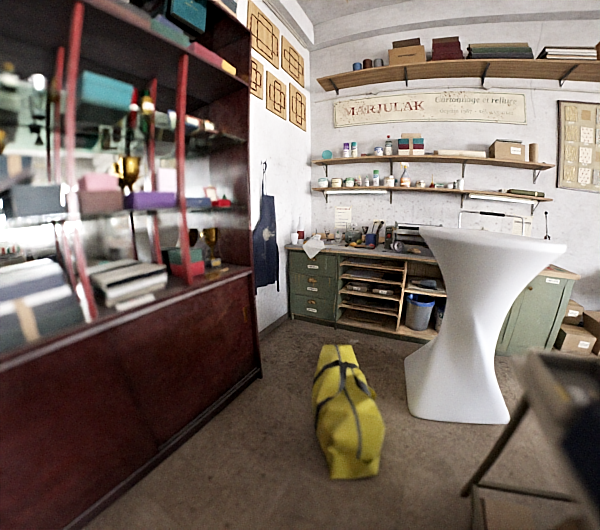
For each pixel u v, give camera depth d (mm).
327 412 956
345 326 2303
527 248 708
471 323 1088
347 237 2379
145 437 779
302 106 2255
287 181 2245
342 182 2541
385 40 1819
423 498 698
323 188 2447
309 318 2487
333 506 722
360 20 1761
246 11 1260
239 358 1400
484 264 886
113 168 798
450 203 2048
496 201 1810
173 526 587
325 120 2424
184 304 997
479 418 1023
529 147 1439
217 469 883
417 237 1928
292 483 836
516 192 1556
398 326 2017
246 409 1297
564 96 1179
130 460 700
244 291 1385
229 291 1266
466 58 1454
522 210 1695
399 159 2079
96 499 538
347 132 2352
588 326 1288
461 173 1916
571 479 195
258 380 1577
